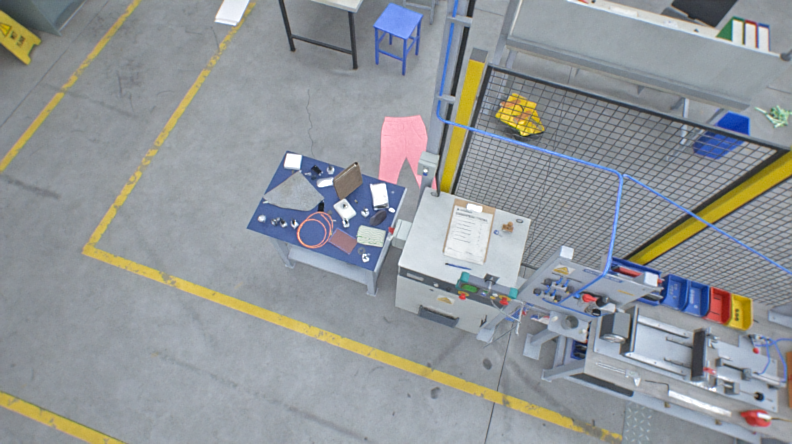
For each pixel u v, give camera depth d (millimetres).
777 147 1619
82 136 3827
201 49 4260
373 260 2593
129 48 4239
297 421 2977
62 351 3110
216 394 3029
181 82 4093
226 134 3878
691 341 2409
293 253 3220
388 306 3311
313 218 2689
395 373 3121
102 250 3418
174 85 4077
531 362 3178
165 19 4403
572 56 3203
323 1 3550
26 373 3044
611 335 2271
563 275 1975
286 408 3008
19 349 3106
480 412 3034
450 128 3975
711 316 2472
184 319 3226
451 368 3145
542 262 3155
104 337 3157
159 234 3485
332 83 4140
